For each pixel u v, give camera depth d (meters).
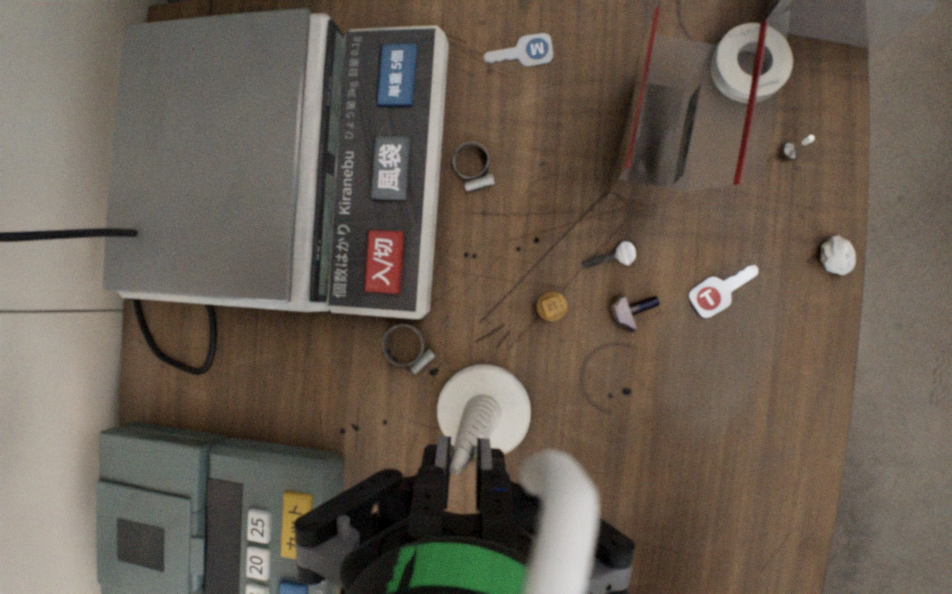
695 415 0.390
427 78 0.389
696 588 0.392
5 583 0.392
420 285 0.396
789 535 0.377
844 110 0.362
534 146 0.410
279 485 0.417
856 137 0.361
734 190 0.381
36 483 0.422
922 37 1.042
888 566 1.087
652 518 0.398
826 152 0.366
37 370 0.419
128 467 0.437
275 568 0.420
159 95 0.391
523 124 0.411
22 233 0.311
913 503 1.074
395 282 0.393
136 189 0.397
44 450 0.429
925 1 1.034
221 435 0.463
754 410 0.382
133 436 0.437
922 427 1.069
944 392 1.057
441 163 0.425
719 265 0.385
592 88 0.400
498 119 0.415
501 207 0.416
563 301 0.393
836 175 0.365
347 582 0.185
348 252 0.405
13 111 0.375
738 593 0.385
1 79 0.361
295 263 0.387
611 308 0.395
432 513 0.211
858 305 0.364
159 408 0.484
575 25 0.401
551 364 0.411
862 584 1.100
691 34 0.384
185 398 0.478
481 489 0.252
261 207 0.376
